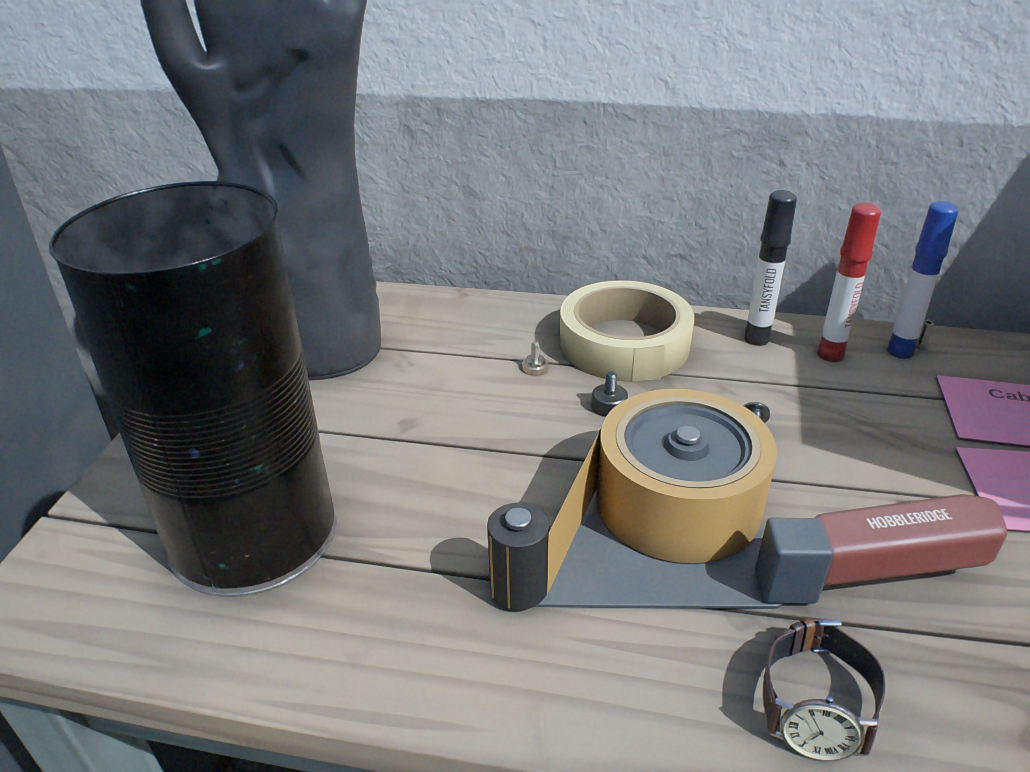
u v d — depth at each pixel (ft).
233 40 1.621
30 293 2.308
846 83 1.959
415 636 1.374
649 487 1.412
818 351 2.055
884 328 2.163
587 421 1.852
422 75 2.143
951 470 1.693
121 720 1.328
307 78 1.629
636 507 1.452
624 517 1.491
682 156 2.143
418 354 2.091
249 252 1.145
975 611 1.390
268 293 1.205
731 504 1.404
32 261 2.303
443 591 1.454
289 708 1.263
